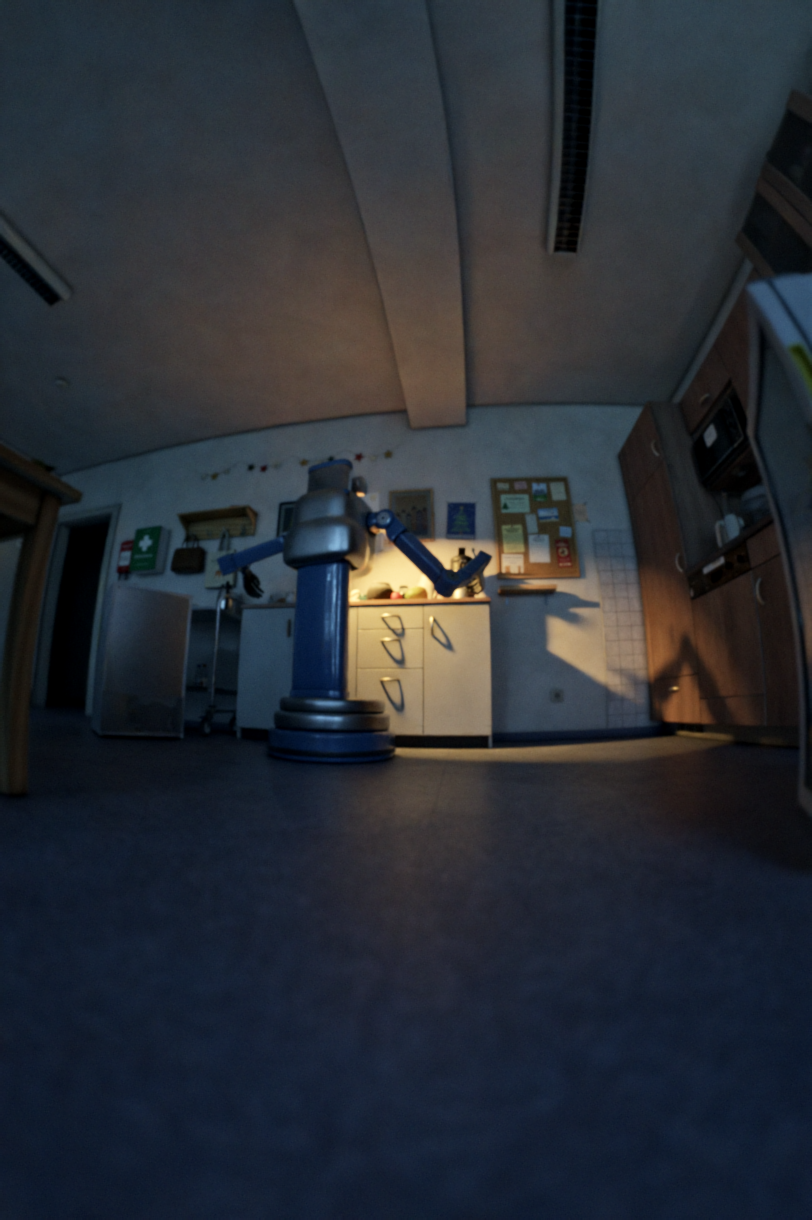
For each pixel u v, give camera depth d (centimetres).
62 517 400.0
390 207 152.0
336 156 135.3
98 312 214.5
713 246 145.8
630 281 191.2
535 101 95.2
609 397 302.6
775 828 52.5
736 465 182.2
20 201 113.4
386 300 211.4
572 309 223.2
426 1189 8.5
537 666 282.3
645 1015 20.8
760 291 38.7
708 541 209.8
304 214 169.2
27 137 78.1
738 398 167.6
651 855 56.2
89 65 56.5
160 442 377.9
